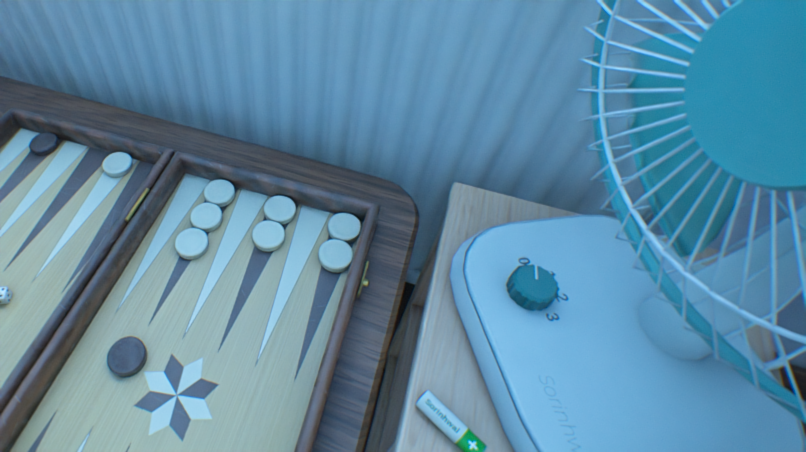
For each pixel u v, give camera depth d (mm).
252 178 493
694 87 196
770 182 171
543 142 500
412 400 358
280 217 476
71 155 553
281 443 355
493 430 343
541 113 471
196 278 446
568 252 397
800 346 729
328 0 474
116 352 397
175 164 508
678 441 308
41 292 443
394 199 502
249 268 450
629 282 378
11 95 638
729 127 183
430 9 437
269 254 459
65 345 396
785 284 273
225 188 504
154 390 383
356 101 556
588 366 339
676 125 429
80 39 655
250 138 678
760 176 174
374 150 602
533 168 529
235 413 370
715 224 631
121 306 431
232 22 535
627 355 343
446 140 543
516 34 429
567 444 309
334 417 371
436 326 393
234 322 417
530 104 474
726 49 181
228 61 580
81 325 411
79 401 380
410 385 366
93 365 398
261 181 491
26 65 750
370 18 472
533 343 351
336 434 363
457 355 377
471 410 352
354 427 366
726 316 303
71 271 456
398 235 473
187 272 450
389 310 424
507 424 331
